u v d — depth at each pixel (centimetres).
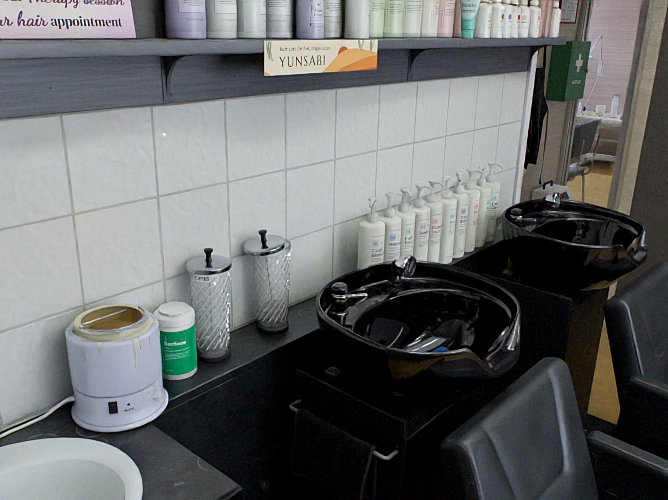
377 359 142.1
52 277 130.9
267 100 163.4
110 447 123.4
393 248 197.6
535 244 216.9
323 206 189.9
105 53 112.9
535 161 452.8
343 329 146.2
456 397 151.1
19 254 124.7
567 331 224.9
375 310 170.6
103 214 136.2
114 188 136.7
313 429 165.1
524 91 270.4
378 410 155.6
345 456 159.7
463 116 237.9
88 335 125.5
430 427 159.9
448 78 224.3
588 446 170.9
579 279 216.6
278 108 166.9
